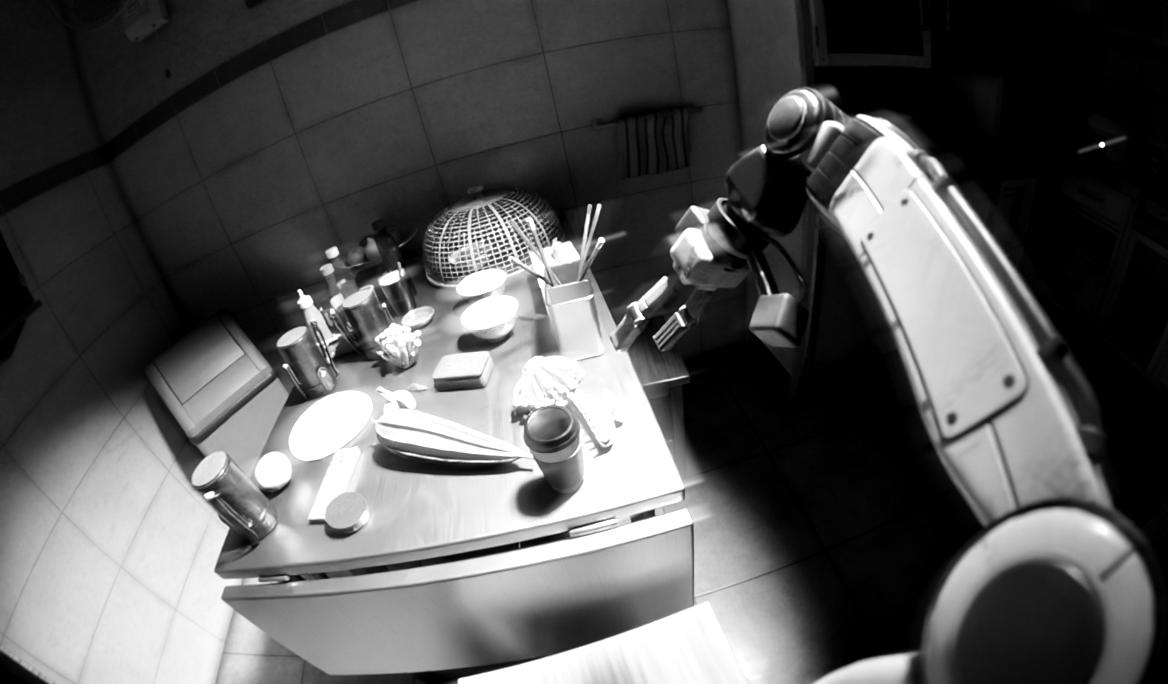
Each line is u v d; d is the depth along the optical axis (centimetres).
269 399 125.1
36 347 68.6
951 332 11.5
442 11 103.4
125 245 108.6
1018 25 108.2
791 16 85.5
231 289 137.6
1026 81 124.3
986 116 104.3
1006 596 6.1
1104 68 92.8
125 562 83.6
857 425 138.8
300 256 136.8
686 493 135.4
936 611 8.1
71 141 80.1
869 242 16.3
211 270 131.9
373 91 112.8
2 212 55.4
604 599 58.4
